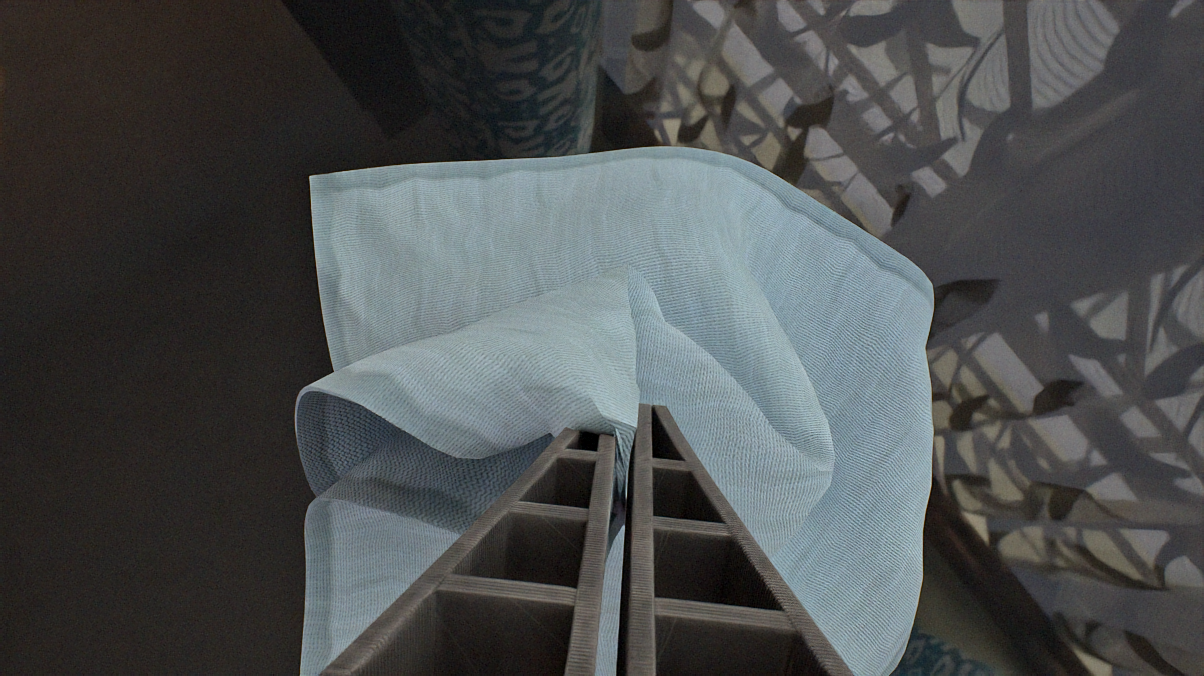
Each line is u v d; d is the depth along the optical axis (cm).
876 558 13.8
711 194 15.1
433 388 9.4
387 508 11.4
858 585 13.7
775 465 11.5
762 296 13.8
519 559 7.4
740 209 15.7
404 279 14.7
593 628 5.7
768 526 11.5
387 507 11.4
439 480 11.5
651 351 12.5
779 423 12.6
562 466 8.5
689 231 13.8
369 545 13.5
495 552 7.1
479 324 11.5
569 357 9.5
